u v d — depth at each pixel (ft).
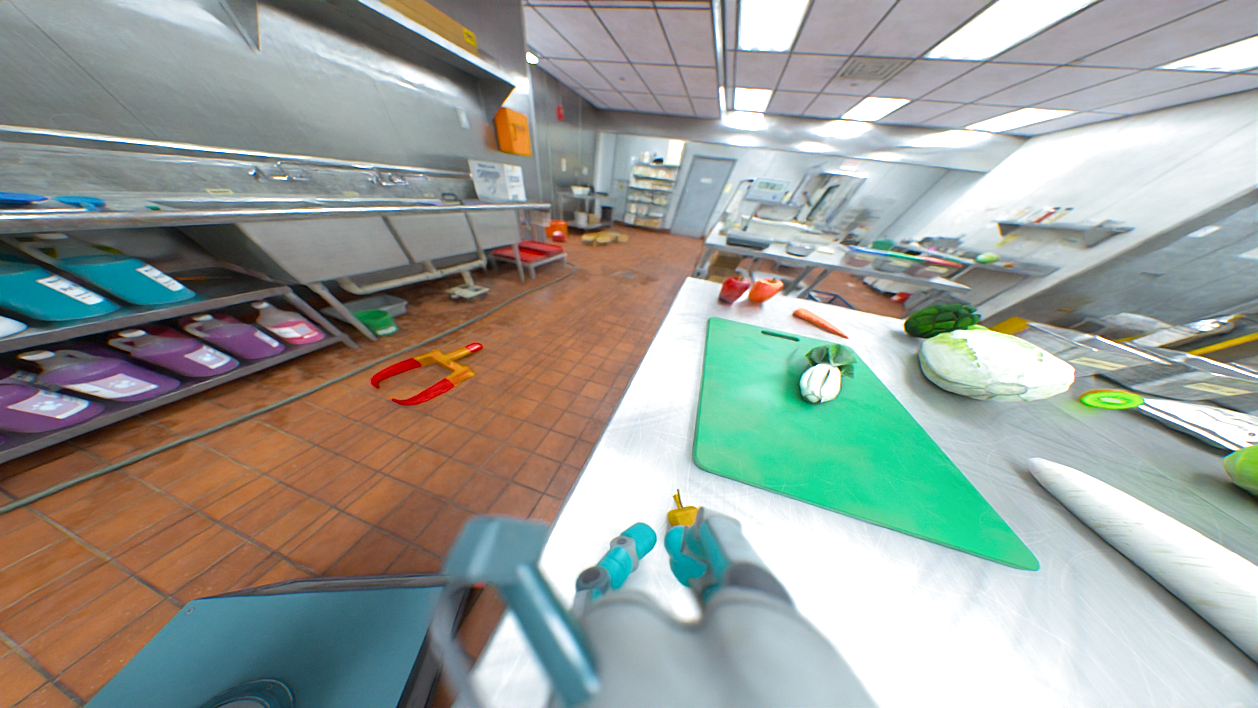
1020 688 0.539
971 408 1.393
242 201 3.966
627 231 21.741
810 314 2.157
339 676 1.386
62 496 2.509
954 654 0.571
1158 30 5.439
